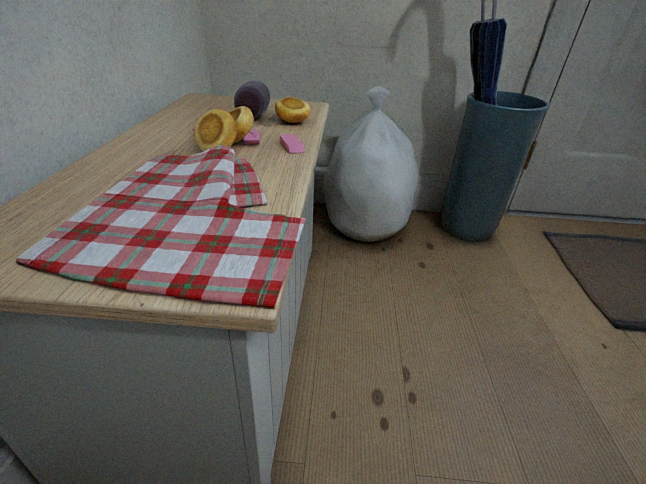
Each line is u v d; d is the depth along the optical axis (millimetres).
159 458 489
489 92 1013
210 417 425
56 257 363
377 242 1221
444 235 1277
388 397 758
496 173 1096
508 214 1423
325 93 1216
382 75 1173
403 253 1177
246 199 479
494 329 928
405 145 1074
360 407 736
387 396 759
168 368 378
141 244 387
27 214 432
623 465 675
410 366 823
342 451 666
